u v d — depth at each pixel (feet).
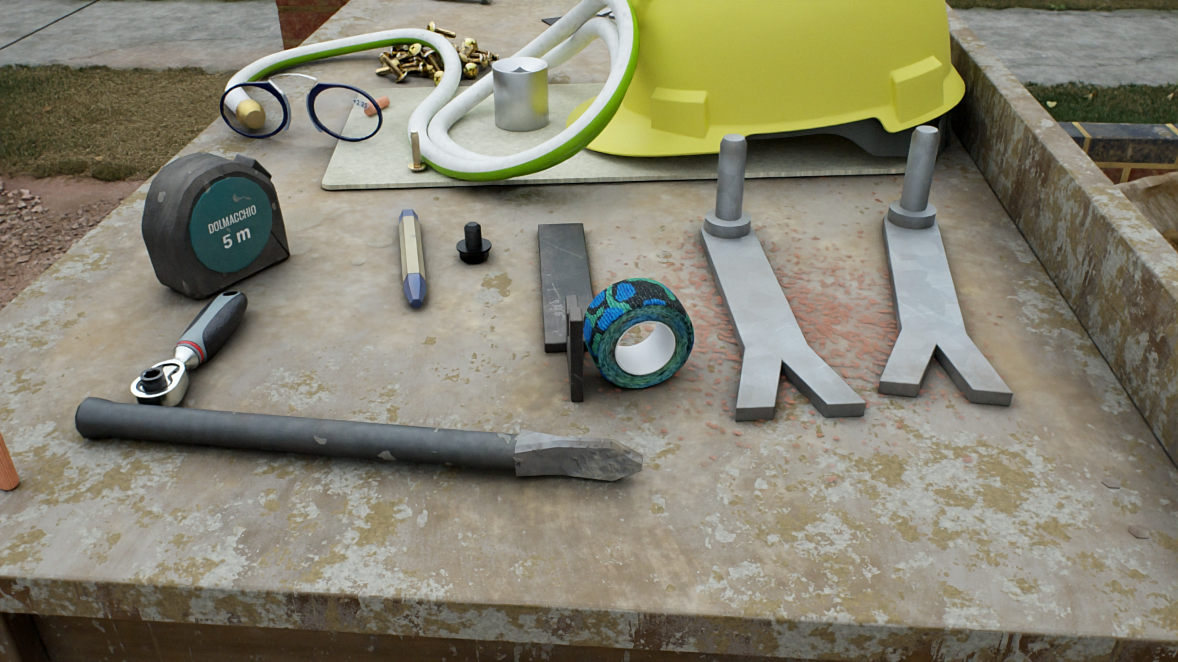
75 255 1.991
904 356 1.609
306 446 1.415
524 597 1.213
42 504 1.363
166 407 1.459
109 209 8.545
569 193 2.229
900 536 1.297
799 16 2.092
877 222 2.091
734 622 1.191
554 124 2.557
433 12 3.587
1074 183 1.781
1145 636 1.156
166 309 1.808
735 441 1.468
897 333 1.712
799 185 2.256
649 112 2.328
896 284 1.810
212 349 1.646
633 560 1.264
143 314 1.793
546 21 3.447
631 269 1.923
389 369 1.636
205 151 2.461
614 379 1.554
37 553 1.283
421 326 1.750
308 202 2.199
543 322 1.724
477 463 1.386
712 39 2.157
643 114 2.349
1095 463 1.419
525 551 1.279
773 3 2.096
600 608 1.201
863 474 1.402
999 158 2.179
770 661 1.462
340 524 1.324
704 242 1.974
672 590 1.220
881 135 2.229
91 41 12.930
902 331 1.674
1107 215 1.655
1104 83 11.147
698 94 2.209
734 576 1.239
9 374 1.633
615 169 2.303
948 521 1.320
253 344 1.705
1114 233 1.618
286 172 2.344
